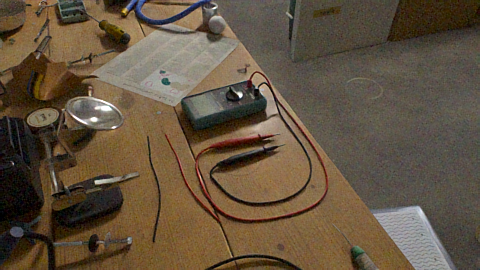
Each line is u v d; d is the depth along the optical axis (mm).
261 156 616
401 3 2543
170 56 838
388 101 2200
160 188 563
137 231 508
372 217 533
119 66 803
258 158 613
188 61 825
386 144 1931
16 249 487
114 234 504
